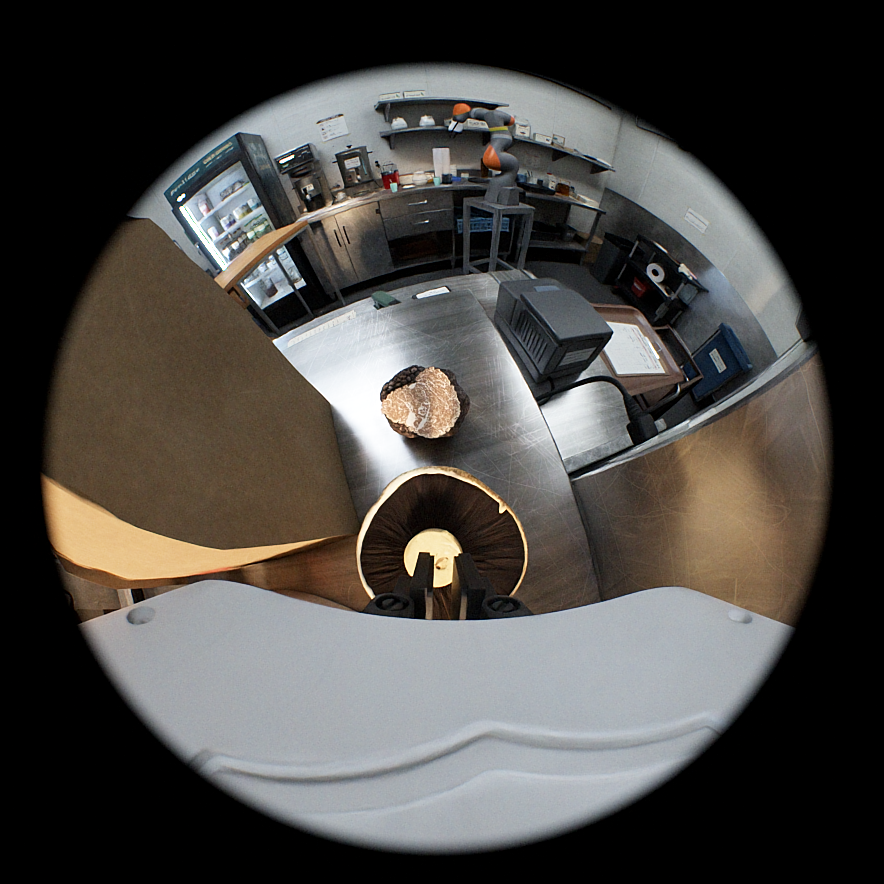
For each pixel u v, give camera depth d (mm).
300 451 127
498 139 371
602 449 307
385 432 188
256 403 95
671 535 71
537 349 364
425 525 141
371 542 139
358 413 194
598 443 390
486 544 137
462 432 183
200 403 56
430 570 78
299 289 1399
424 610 60
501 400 188
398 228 1195
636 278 1279
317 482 133
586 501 154
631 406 171
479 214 1299
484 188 898
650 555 87
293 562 164
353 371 206
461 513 145
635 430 168
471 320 214
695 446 53
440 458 179
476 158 803
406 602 57
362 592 156
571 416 407
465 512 142
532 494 168
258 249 625
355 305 526
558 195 954
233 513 58
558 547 156
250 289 1259
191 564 51
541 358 364
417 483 149
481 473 174
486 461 176
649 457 83
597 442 390
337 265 1357
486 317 214
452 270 1745
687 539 60
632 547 104
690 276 652
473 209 1341
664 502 76
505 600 58
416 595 60
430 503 145
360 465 182
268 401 105
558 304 315
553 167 778
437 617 126
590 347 331
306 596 143
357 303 528
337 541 167
